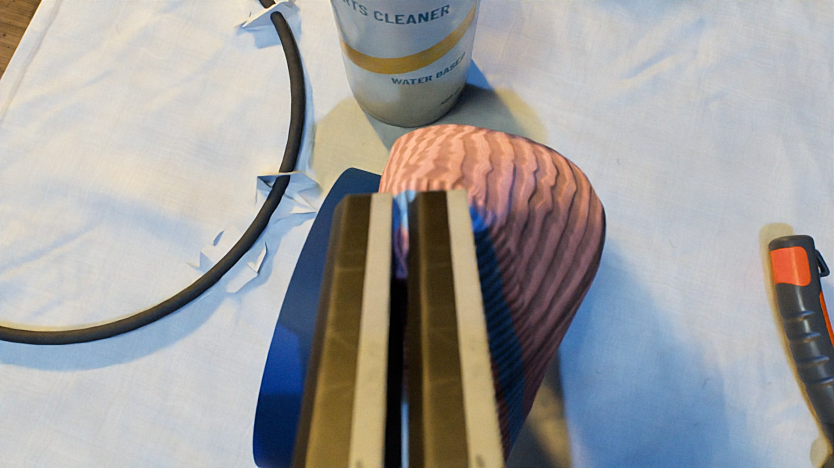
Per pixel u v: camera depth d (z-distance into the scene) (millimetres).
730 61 384
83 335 341
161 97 378
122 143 372
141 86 380
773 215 364
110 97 378
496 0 392
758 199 366
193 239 357
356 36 291
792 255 338
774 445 337
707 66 383
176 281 355
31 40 386
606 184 367
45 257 358
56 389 343
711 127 375
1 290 353
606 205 365
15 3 392
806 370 329
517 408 141
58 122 375
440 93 340
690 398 342
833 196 366
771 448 337
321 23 388
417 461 66
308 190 364
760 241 360
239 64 383
